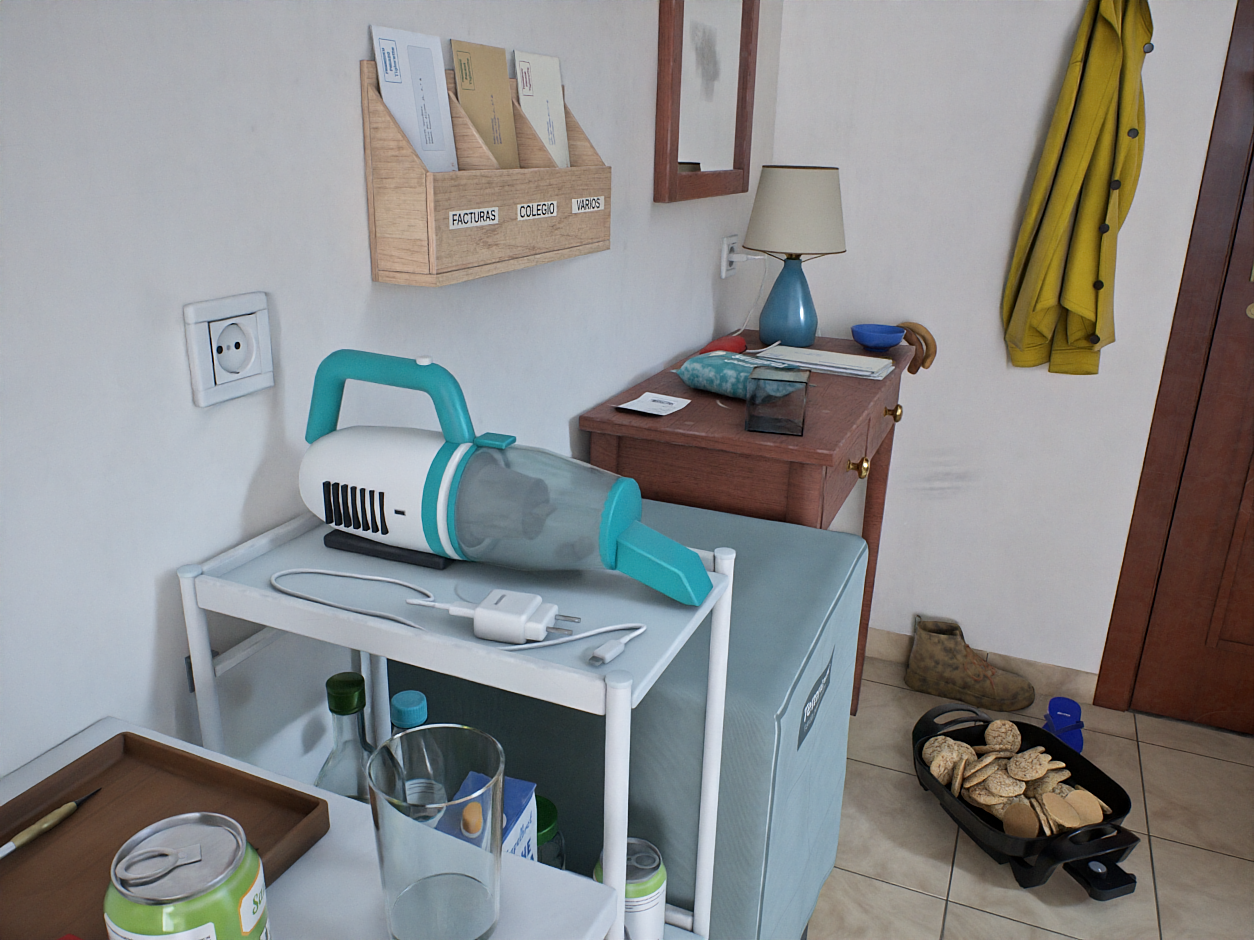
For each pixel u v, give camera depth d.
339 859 0.584
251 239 0.789
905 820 1.840
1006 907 1.632
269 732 0.900
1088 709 2.219
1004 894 1.661
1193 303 1.916
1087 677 2.221
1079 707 2.201
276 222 0.811
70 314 0.650
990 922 1.600
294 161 0.820
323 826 0.599
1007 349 2.090
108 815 0.607
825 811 1.221
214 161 0.742
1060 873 1.712
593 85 1.308
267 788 0.617
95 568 0.698
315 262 0.862
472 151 0.998
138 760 0.661
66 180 0.632
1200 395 1.968
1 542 0.629
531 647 0.671
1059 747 1.901
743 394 1.458
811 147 2.129
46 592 0.665
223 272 0.767
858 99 2.062
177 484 0.757
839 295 2.199
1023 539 2.195
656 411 1.413
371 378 0.783
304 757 0.954
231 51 0.740
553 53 1.195
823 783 1.205
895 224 2.106
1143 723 2.168
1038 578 2.207
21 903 0.536
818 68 2.075
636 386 1.554
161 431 0.735
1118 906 1.639
